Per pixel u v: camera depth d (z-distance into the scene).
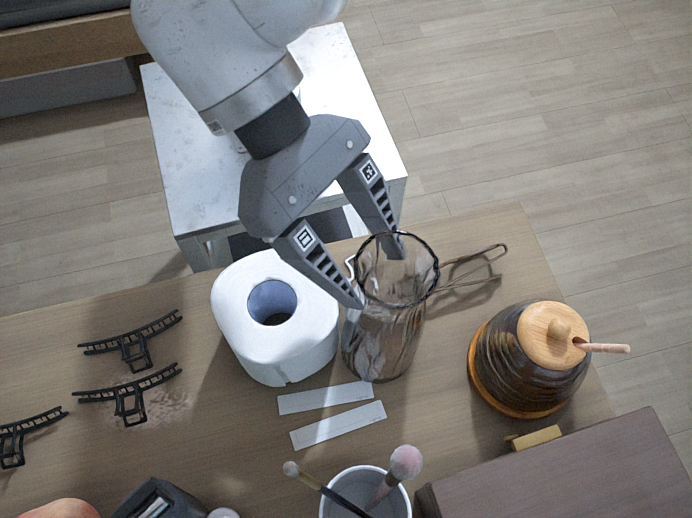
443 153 1.668
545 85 1.787
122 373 0.609
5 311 1.439
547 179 1.633
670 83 1.798
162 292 0.650
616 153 1.677
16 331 0.628
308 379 0.609
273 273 0.564
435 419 0.593
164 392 0.601
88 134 1.682
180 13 0.341
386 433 0.586
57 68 1.524
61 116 1.710
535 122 1.722
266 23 0.341
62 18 1.490
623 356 1.409
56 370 0.610
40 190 1.596
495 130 1.707
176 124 0.972
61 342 0.623
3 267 1.492
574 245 1.542
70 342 0.623
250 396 0.601
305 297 0.553
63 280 1.478
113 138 1.677
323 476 0.567
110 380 0.606
